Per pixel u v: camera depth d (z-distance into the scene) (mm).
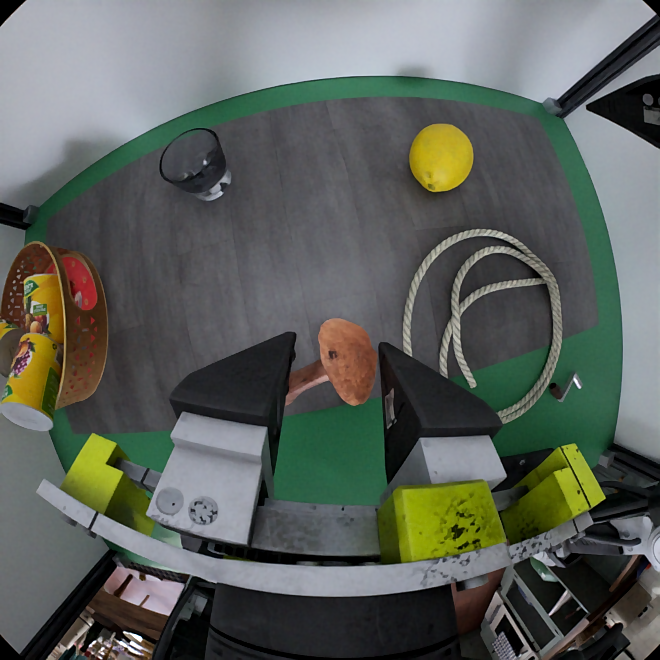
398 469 69
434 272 282
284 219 273
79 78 100
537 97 261
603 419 310
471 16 129
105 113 178
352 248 278
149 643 312
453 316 270
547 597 667
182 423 52
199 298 274
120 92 161
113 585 1094
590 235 289
